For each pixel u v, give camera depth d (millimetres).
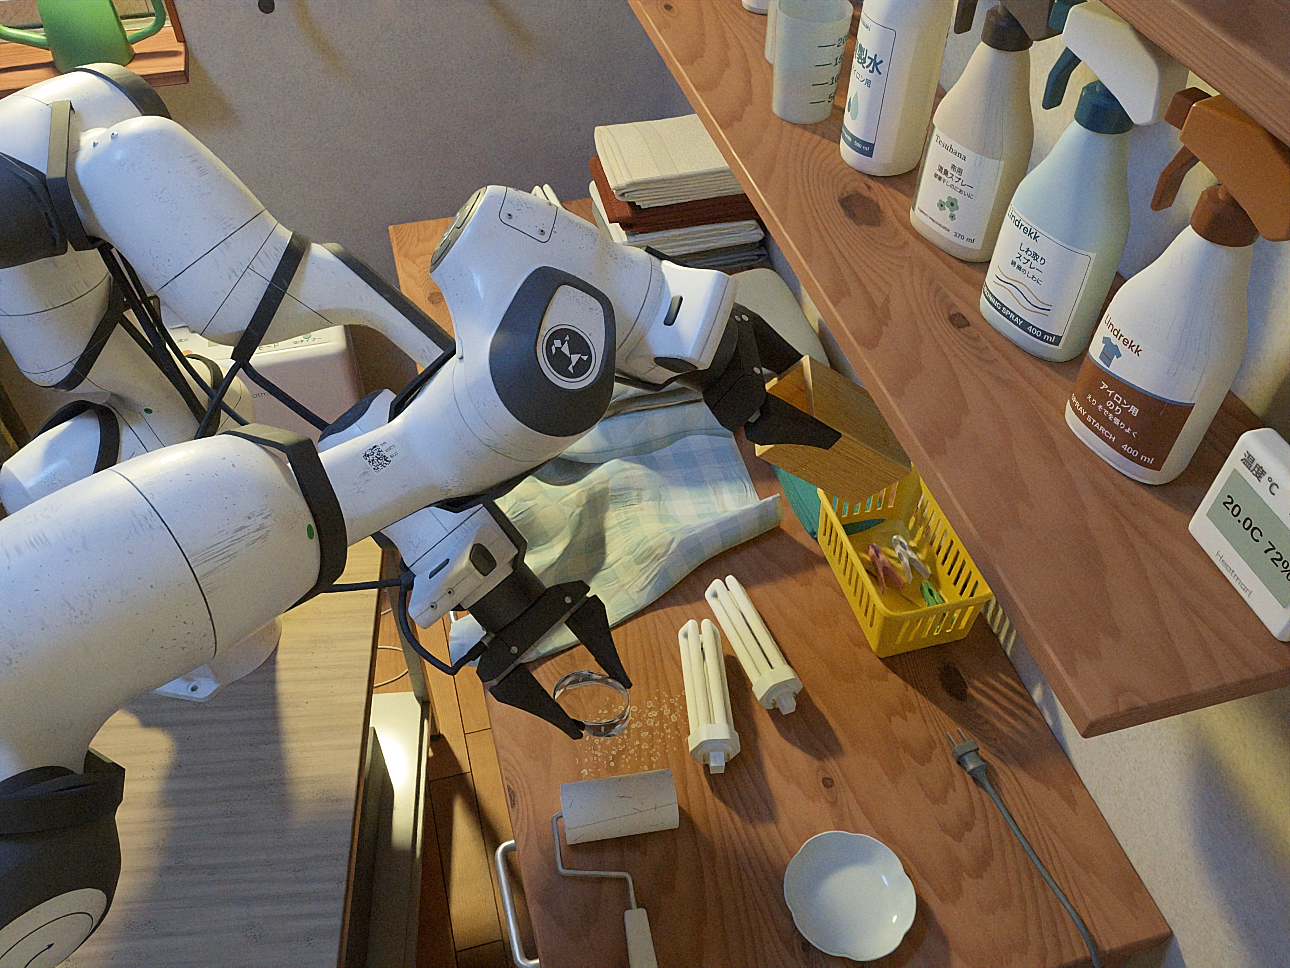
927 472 697
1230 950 862
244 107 1777
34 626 471
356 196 1946
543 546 1176
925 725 1062
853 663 1110
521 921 1721
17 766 488
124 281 912
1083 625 607
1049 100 685
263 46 1716
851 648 1122
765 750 1041
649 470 1273
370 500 698
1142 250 807
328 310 872
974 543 654
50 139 812
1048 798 1011
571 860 964
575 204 1674
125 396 1034
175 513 512
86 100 854
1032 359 762
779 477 1278
